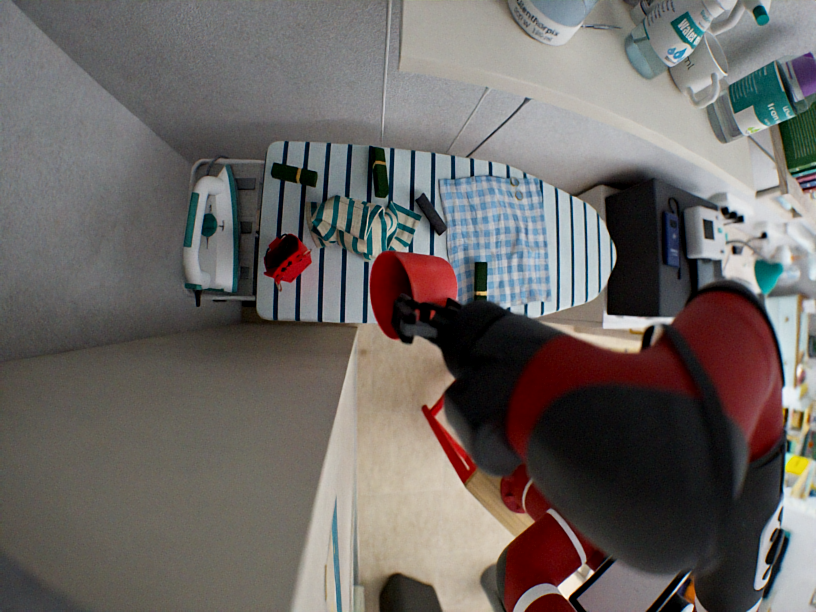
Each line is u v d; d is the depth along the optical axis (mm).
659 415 106
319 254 634
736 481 74
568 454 129
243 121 669
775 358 119
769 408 127
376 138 789
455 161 693
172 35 366
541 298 723
